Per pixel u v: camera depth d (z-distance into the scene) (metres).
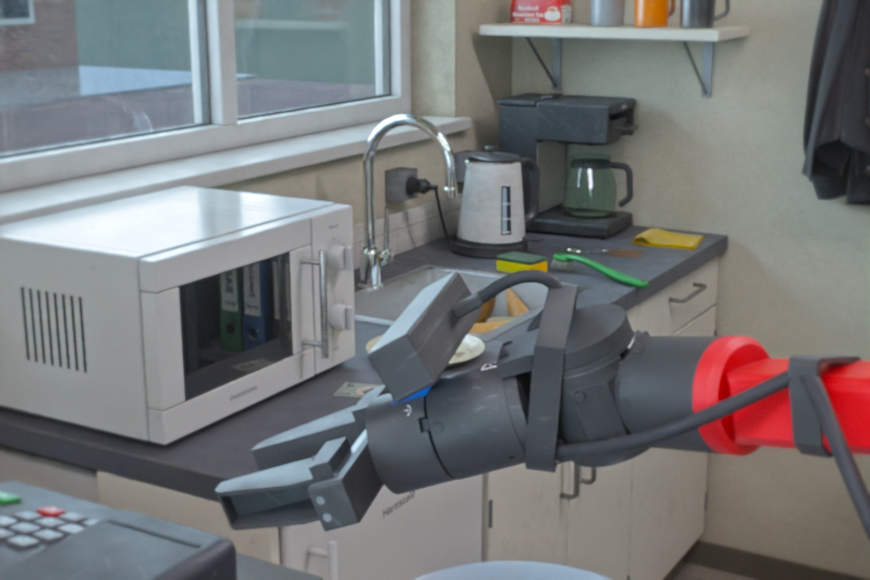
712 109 3.055
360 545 1.785
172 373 1.685
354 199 2.735
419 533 1.932
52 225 1.847
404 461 0.690
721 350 0.601
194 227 1.831
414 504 1.907
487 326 2.459
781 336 3.089
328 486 0.651
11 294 1.781
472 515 2.083
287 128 2.702
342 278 2.011
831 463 3.094
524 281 0.693
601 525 2.625
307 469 0.690
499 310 2.675
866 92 2.708
